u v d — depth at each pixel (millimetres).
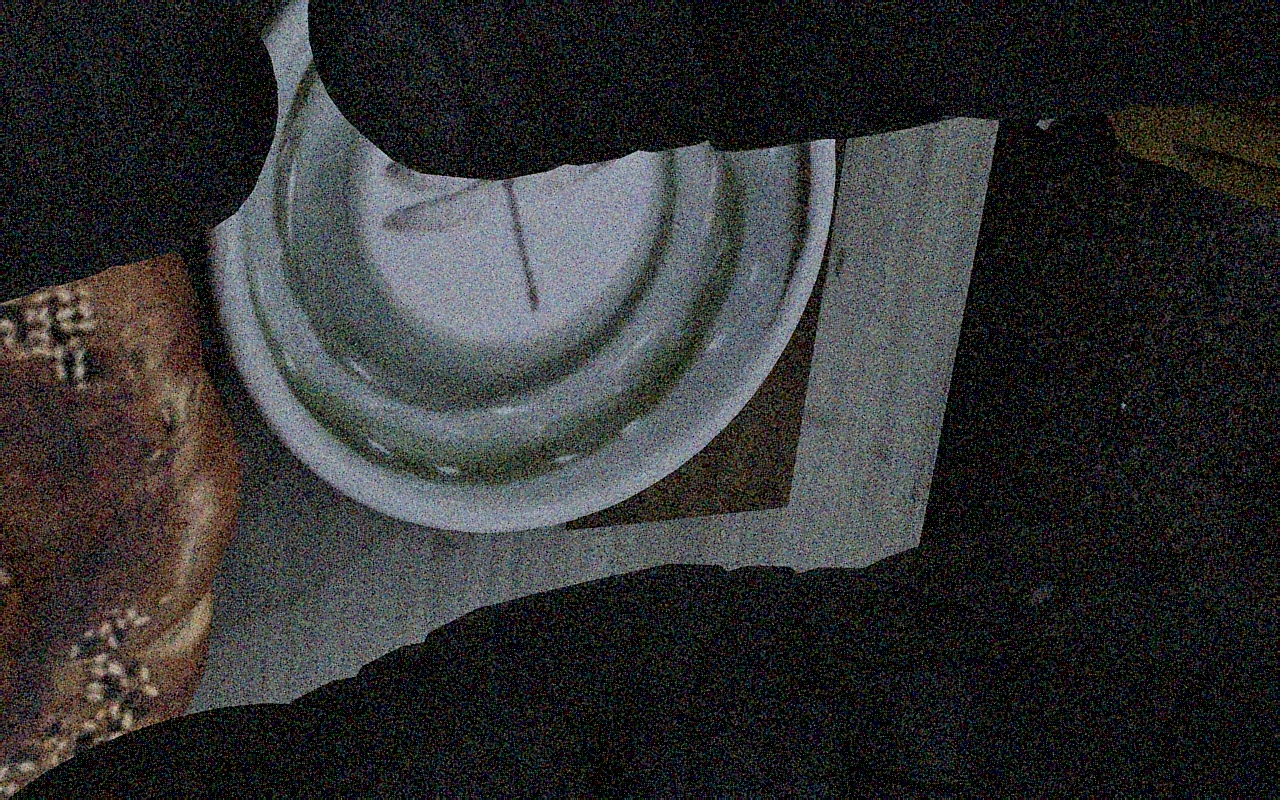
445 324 238
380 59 70
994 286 1334
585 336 249
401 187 227
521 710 74
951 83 53
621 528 277
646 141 69
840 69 57
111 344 190
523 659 77
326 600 254
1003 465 1413
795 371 283
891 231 283
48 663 202
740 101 60
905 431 301
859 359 289
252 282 210
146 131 73
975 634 64
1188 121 1215
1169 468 1526
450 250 234
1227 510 1593
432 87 70
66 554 197
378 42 70
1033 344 1380
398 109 72
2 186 66
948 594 68
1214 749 52
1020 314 1360
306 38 199
